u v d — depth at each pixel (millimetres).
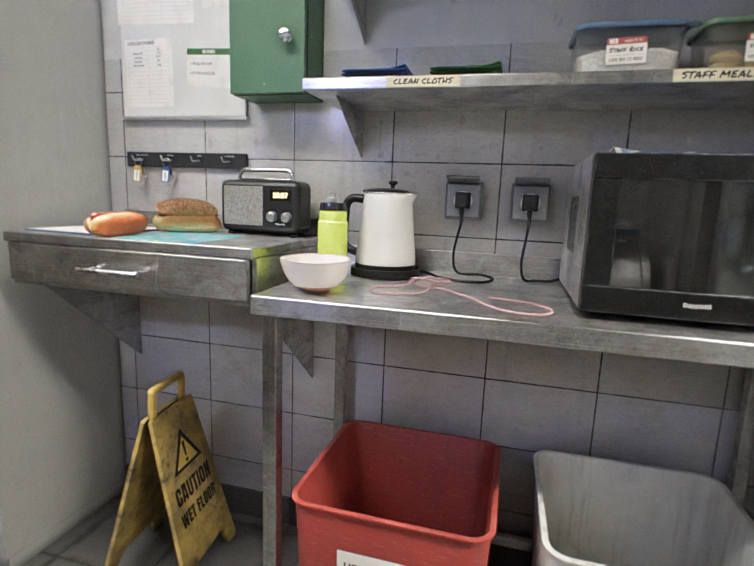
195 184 1537
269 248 1125
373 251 1194
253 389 1599
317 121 1402
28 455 1407
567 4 1194
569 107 1191
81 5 1455
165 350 1666
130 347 1703
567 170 1252
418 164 1347
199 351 1631
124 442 1770
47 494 1478
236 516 1669
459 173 1322
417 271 1233
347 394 1513
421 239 1378
